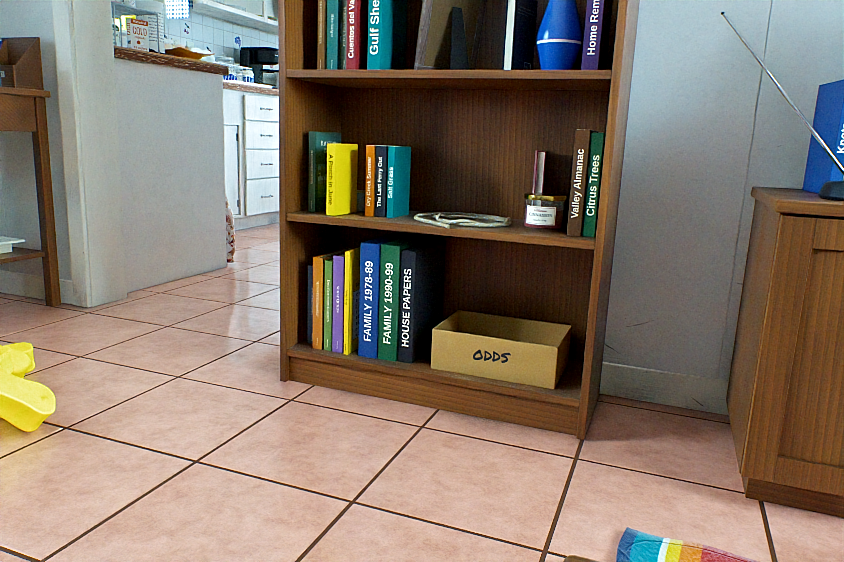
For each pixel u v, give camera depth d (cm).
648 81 154.5
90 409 149.2
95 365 176.7
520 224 158.2
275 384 168.5
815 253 107.6
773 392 113.0
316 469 126.6
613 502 119.2
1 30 225.5
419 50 151.2
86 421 143.1
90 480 119.5
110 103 230.5
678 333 162.3
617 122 132.0
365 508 114.1
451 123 170.5
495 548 104.3
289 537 105.0
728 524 113.7
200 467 125.6
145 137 254.6
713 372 160.9
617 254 164.2
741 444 120.8
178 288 265.4
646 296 163.5
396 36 158.3
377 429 145.0
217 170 296.8
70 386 161.9
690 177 154.9
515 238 141.5
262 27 499.0
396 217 162.0
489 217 163.7
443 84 156.7
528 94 162.1
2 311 223.3
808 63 142.3
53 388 160.2
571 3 139.5
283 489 119.1
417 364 161.0
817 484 113.1
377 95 176.6
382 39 151.3
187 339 201.7
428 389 157.0
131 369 174.8
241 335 207.7
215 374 173.7
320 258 164.3
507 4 145.6
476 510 114.8
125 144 245.8
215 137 293.0
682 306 160.8
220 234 303.8
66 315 221.7
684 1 148.7
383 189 159.4
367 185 160.3
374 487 121.0
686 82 151.6
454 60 151.3
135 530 105.2
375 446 137.0
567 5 139.2
